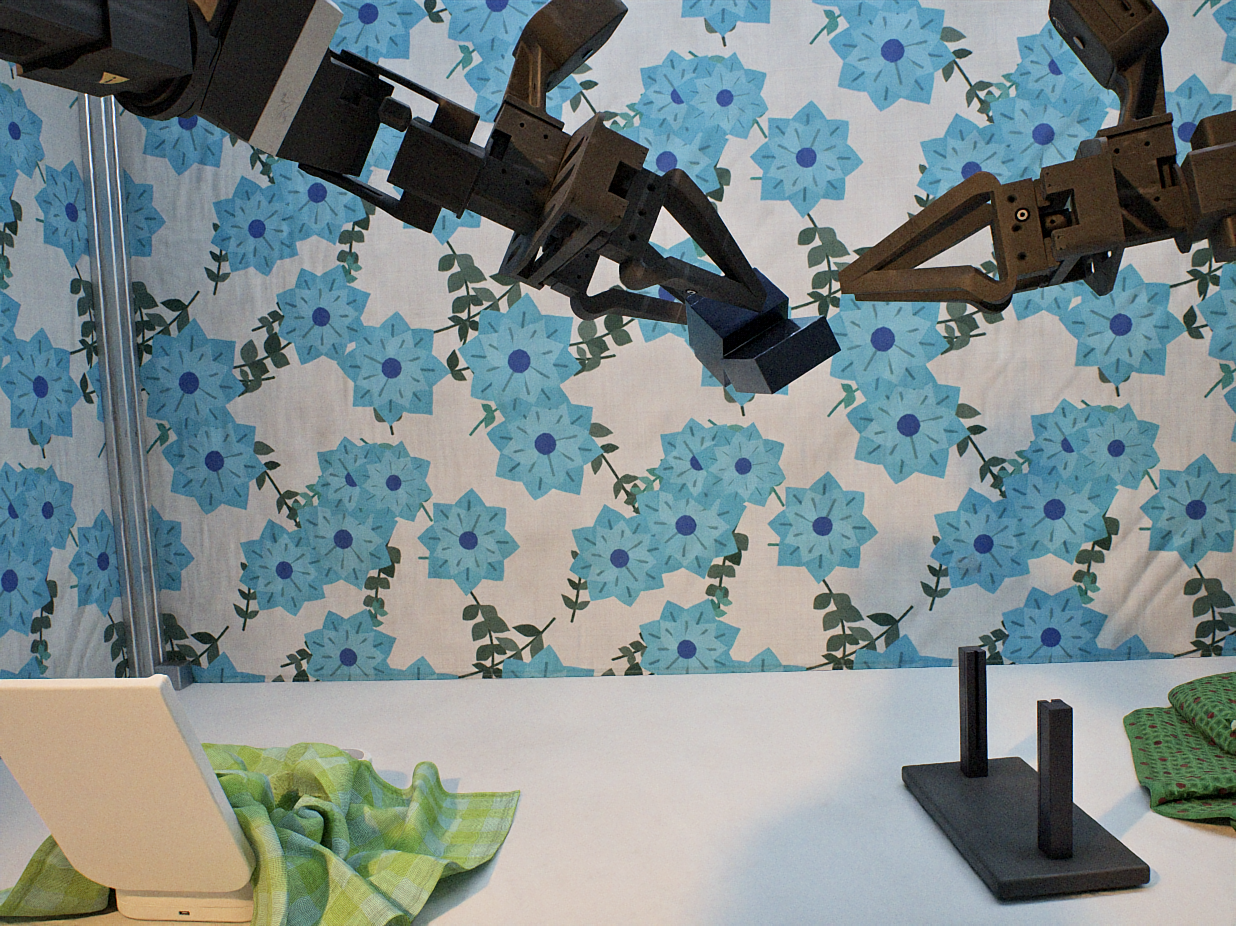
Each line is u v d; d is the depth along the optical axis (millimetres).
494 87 964
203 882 530
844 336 947
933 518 952
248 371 1018
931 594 959
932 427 945
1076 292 919
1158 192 397
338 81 390
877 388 948
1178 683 862
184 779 481
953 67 914
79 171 984
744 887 559
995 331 931
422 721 889
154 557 1042
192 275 1016
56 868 533
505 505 999
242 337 1016
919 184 927
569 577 998
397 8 968
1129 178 401
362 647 1029
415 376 998
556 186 428
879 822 631
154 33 304
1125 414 923
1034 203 384
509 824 658
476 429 996
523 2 954
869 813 646
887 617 965
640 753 781
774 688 928
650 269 415
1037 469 937
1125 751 718
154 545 1044
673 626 990
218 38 330
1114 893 523
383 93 421
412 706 935
